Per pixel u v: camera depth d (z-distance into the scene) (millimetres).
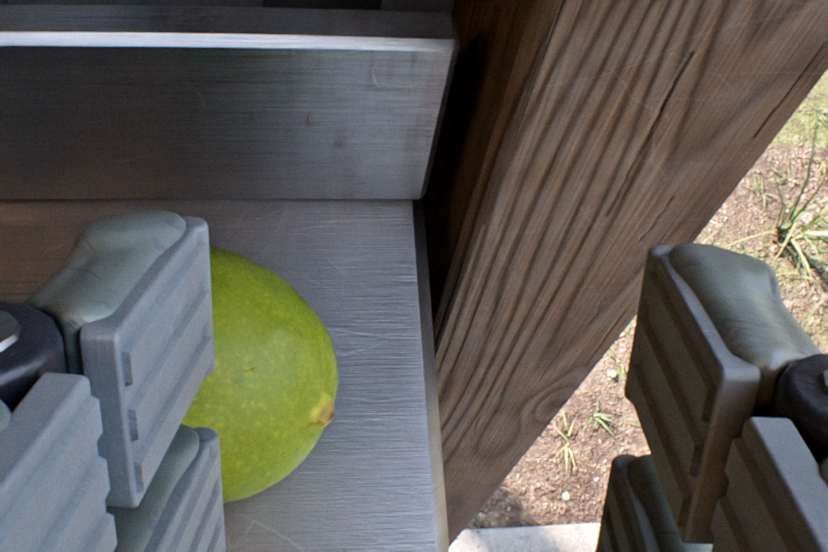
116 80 212
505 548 1116
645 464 109
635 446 1199
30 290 245
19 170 242
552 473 1172
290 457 197
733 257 96
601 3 180
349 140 240
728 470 71
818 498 61
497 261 280
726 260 94
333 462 234
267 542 224
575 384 389
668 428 91
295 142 240
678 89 207
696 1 181
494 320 321
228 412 181
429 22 212
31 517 60
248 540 223
